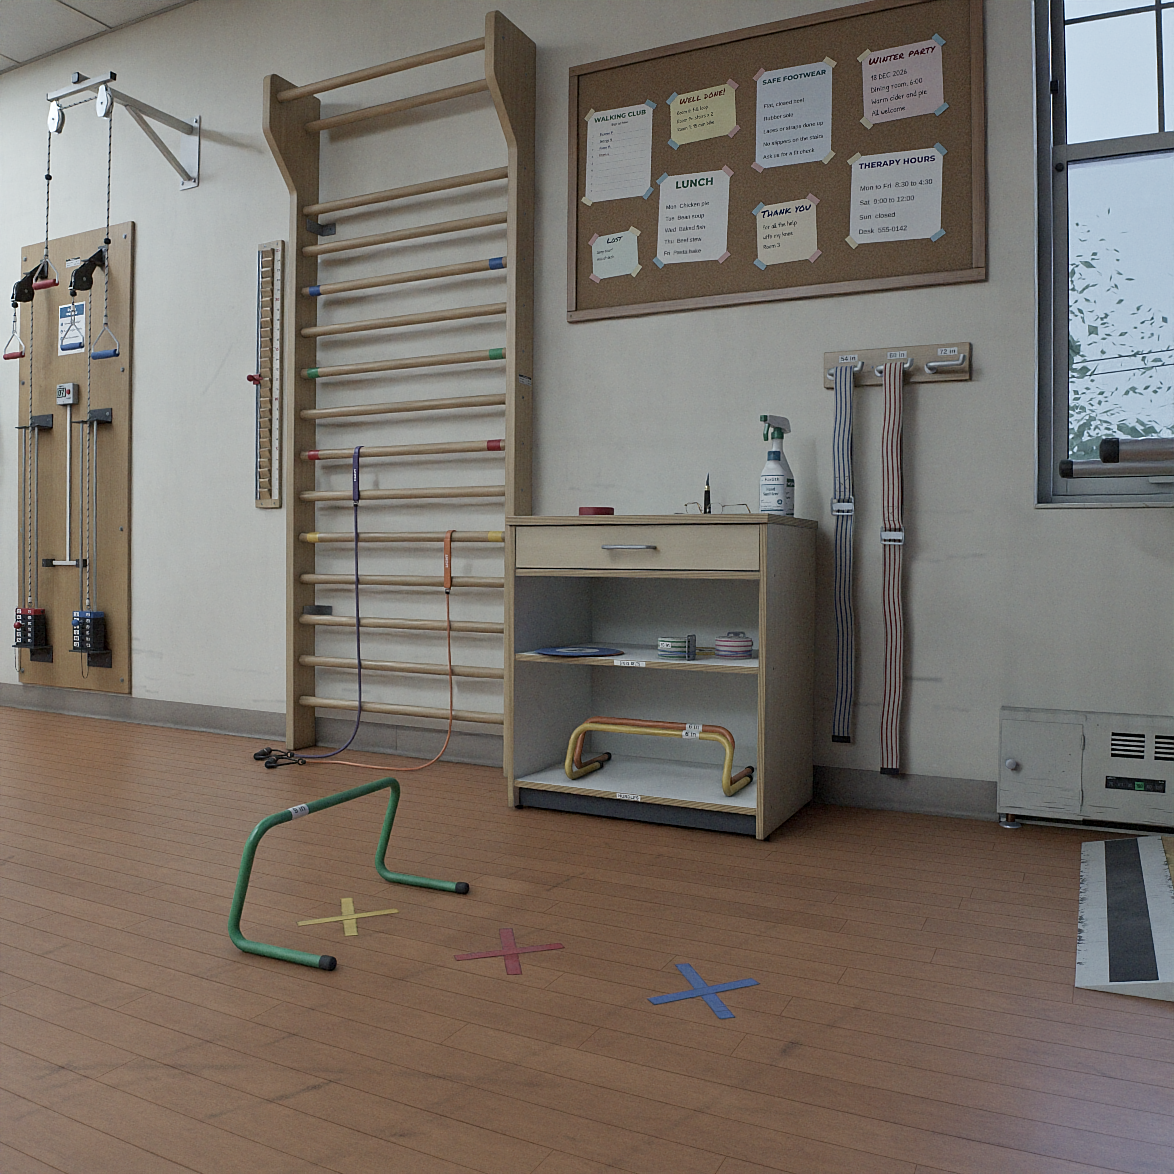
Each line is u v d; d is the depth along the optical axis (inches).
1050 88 105.74
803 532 105.48
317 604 142.86
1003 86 101.70
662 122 118.13
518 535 105.92
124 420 159.27
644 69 119.04
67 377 165.50
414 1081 50.61
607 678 121.60
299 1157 43.68
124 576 159.67
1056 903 77.57
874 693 108.66
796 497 112.19
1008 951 67.95
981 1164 43.27
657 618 118.61
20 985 60.65
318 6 141.79
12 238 173.30
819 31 109.65
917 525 106.43
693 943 69.80
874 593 108.53
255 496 146.48
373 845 93.21
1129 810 94.85
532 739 109.95
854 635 109.55
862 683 109.22
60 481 166.54
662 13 118.36
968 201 103.12
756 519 93.93
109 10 155.08
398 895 79.33
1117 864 85.06
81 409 163.96
